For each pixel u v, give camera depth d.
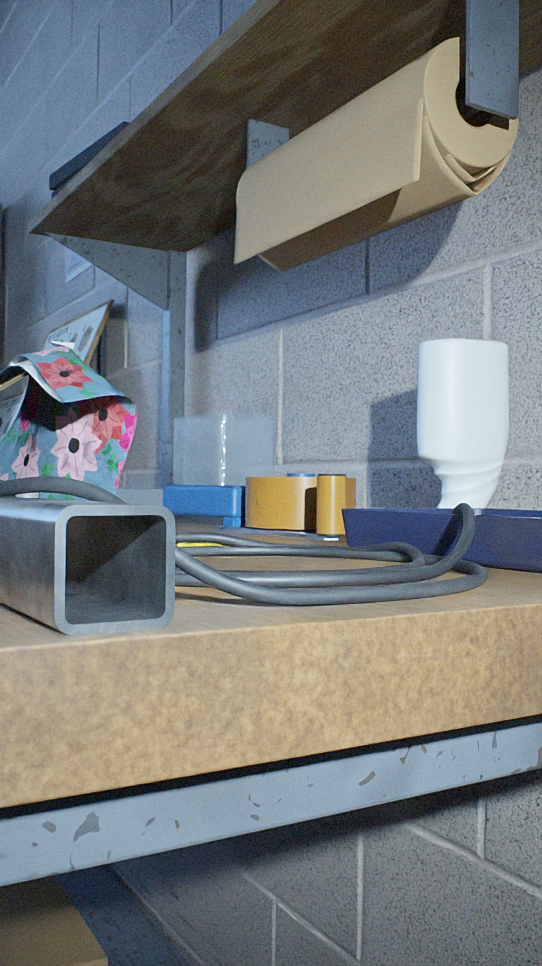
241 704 0.271
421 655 0.308
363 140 0.710
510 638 0.330
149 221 1.301
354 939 1.057
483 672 0.323
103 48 1.902
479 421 0.748
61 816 0.277
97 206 1.233
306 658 0.283
